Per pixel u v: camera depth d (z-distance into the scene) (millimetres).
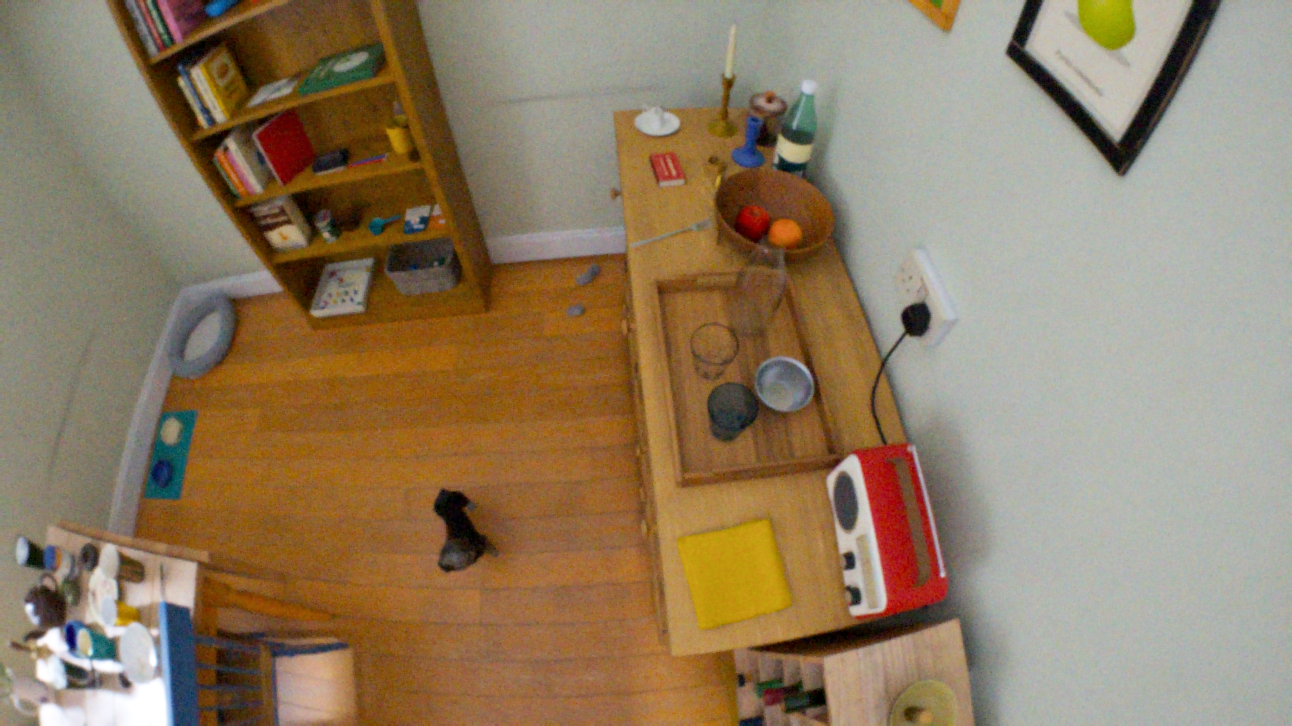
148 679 607
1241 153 192
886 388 905
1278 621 128
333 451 1740
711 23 1379
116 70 989
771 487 811
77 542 762
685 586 728
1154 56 256
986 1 483
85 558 724
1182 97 244
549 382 1908
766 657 944
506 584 1514
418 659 1362
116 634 662
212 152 1274
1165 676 249
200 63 984
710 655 1396
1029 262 528
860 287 1037
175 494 1582
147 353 1745
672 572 740
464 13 1264
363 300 1932
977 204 619
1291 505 149
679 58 1485
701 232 1111
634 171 1224
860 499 669
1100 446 416
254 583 1437
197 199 1604
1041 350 520
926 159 729
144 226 1625
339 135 1511
